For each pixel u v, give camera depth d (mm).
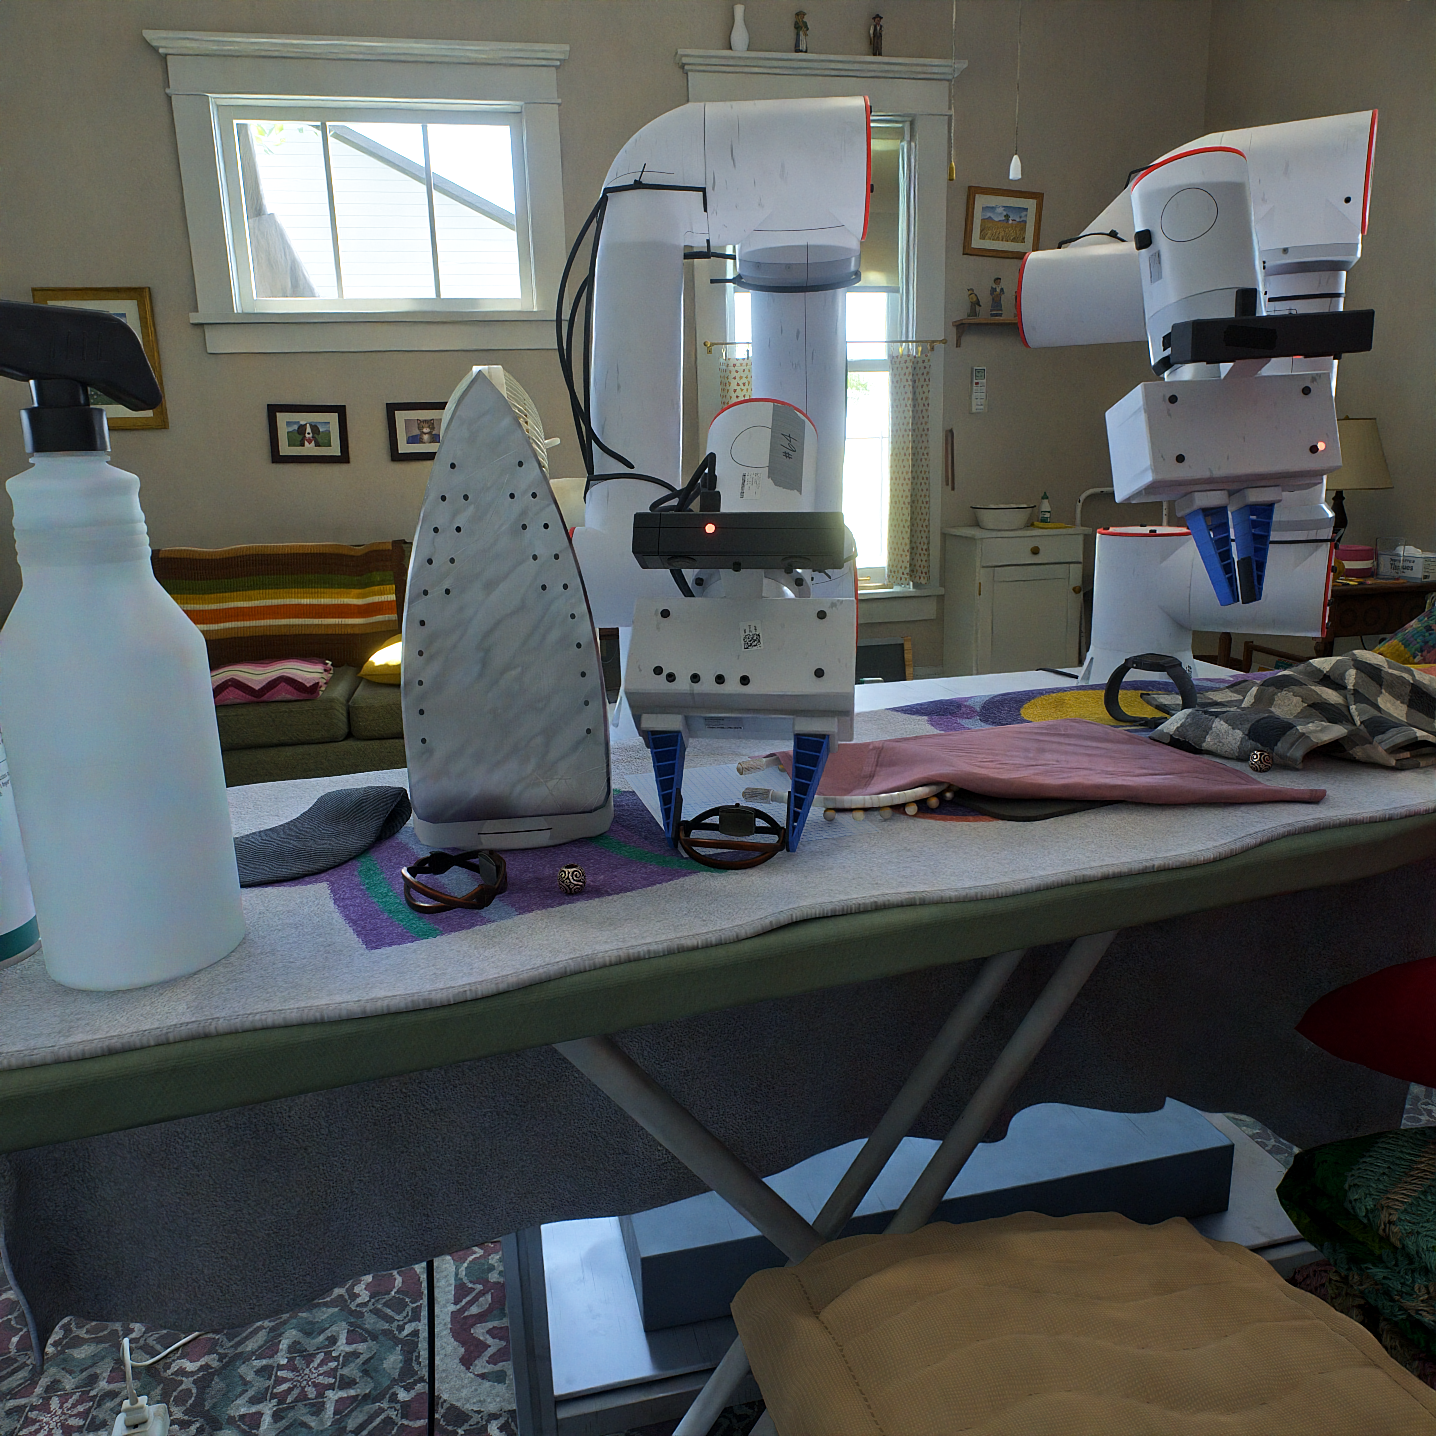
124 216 3627
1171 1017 1145
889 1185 1340
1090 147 4188
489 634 624
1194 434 762
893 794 701
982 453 4383
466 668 627
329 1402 1353
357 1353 1426
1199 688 1019
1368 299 3520
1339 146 1085
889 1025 1067
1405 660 2130
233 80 3580
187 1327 875
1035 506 4212
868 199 947
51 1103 440
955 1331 458
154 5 3509
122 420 3746
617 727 1214
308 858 653
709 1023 995
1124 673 934
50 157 3549
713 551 644
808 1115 1054
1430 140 3242
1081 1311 468
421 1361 1411
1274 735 777
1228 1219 1410
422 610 616
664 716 675
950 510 4412
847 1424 425
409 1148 925
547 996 504
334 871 642
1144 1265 507
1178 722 838
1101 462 4490
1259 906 1156
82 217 3605
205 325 3732
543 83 3758
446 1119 931
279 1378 1390
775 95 3910
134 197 3620
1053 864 620
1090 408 4428
